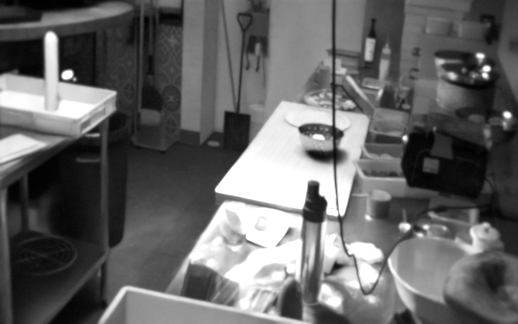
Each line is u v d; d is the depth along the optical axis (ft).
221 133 19.862
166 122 18.255
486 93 7.135
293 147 9.027
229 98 19.618
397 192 8.002
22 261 10.678
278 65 17.675
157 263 12.953
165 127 18.278
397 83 12.592
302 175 8.180
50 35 9.687
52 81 9.828
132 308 5.183
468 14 16.027
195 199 15.659
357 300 5.925
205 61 18.435
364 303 5.892
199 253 6.430
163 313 5.139
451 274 3.904
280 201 7.457
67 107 10.167
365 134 9.764
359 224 7.281
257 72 19.210
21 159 8.303
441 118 5.463
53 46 9.714
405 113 10.281
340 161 8.709
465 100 7.123
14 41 12.733
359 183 8.283
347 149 9.135
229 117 18.562
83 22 12.472
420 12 12.280
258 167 8.290
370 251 6.660
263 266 6.313
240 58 18.195
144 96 17.917
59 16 12.630
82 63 19.154
